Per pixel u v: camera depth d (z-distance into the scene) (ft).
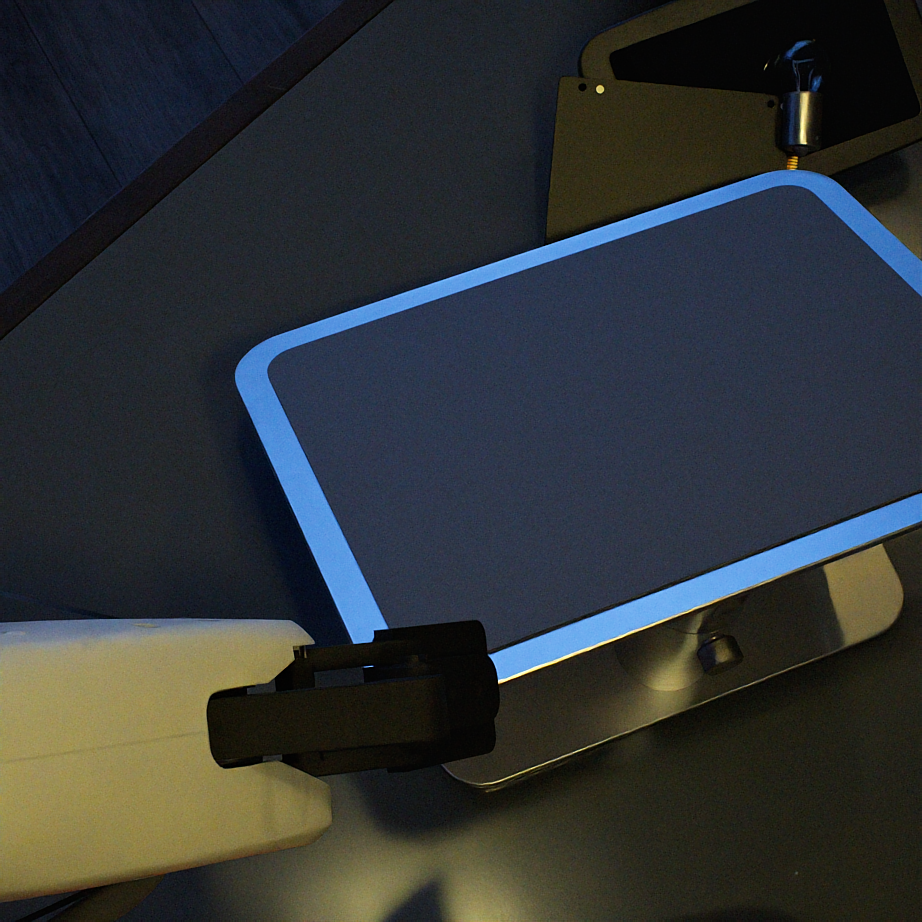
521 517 1.833
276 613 2.206
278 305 2.371
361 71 2.519
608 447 1.895
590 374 1.992
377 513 1.870
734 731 2.165
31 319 2.352
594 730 2.142
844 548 1.738
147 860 1.072
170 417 2.304
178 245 2.402
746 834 2.117
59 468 2.272
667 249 2.150
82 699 1.045
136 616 2.199
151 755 1.076
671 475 1.848
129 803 1.057
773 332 2.000
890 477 1.798
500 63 2.531
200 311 2.364
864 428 1.859
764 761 2.152
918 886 2.098
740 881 2.095
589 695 2.159
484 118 2.494
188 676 1.116
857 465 1.818
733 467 1.843
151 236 2.406
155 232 2.408
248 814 1.141
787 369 1.949
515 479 1.879
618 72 2.382
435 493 1.880
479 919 2.069
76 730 1.036
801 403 1.903
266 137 2.472
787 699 2.183
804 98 2.310
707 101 2.363
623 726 2.145
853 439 1.848
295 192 2.439
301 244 2.408
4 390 2.311
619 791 2.133
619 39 2.379
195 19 5.945
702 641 1.976
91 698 1.051
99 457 2.279
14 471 2.268
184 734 1.102
